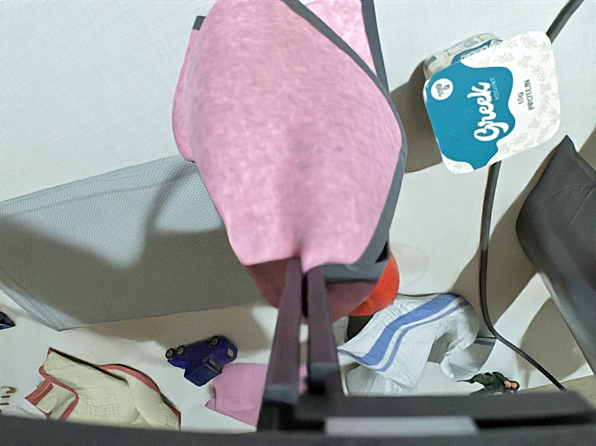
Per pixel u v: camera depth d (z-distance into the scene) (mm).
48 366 441
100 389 467
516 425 60
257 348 443
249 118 158
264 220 148
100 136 261
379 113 189
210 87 163
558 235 255
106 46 220
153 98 242
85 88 237
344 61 194
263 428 110
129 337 433
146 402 480
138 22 211
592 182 231
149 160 274
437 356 419
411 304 344
